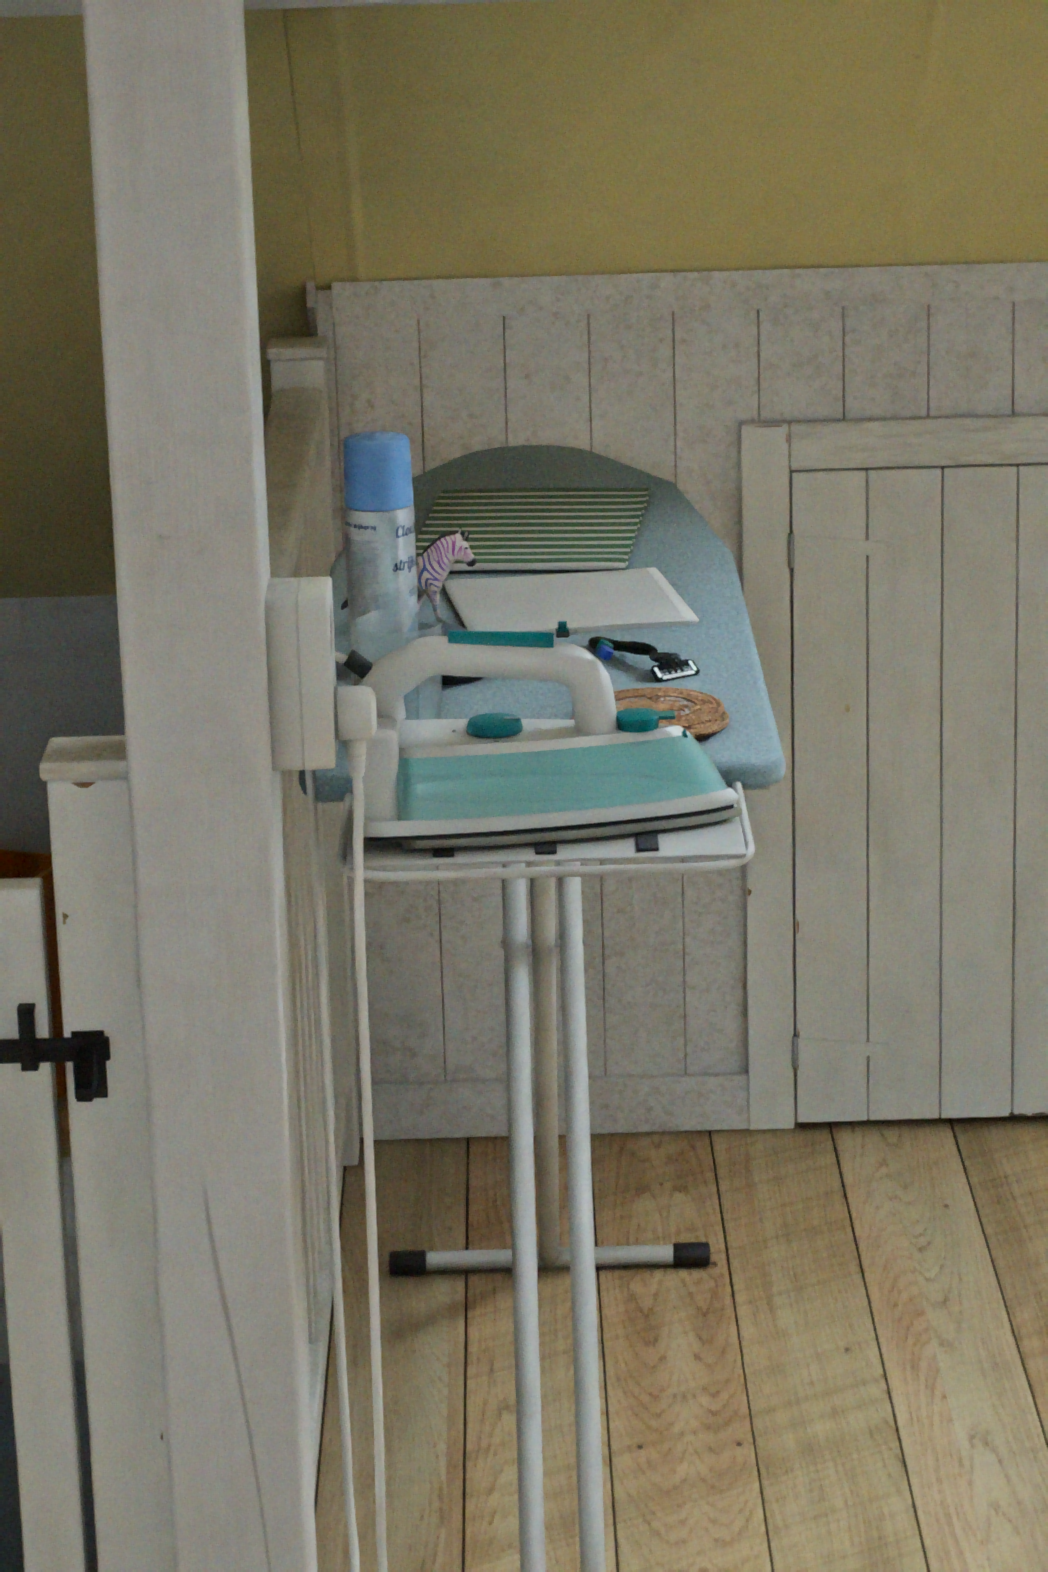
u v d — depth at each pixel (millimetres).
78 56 3997
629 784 2926
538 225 4334
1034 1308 4234
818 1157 4651
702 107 4119
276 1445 2905
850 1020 4695
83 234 4324
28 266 4386
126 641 2726
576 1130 3604
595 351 4472
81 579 5140
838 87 4090
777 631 4555
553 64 4035
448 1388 4086
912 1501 3823
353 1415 4032
